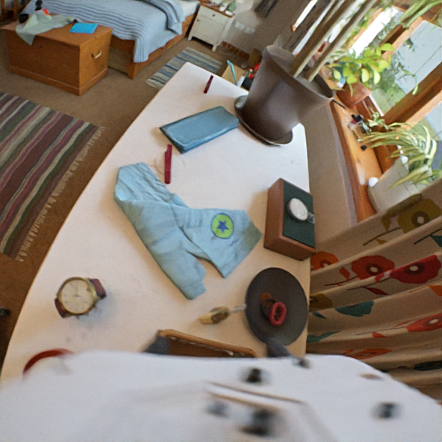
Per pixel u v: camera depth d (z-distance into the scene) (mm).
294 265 440
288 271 427
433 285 208
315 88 510
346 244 431
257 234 433
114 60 1806
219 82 651
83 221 309
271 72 445
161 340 117
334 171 680
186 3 2216
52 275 257
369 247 396
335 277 427
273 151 587
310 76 501
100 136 1483
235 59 3066
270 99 488
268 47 471
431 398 140
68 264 274
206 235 380
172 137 431
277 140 614
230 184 466
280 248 416
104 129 1524
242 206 452
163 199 381
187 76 597
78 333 240
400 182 355
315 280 463
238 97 612
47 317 230
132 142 412
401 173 440
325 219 640
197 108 541
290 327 359
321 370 51
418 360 184
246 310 324
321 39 370
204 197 423
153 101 489
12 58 1233
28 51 1196
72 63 1311
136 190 360
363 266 367
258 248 422
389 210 301
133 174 375
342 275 412
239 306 284
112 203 342
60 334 229
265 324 350
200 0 2520
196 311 322
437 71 492
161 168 413
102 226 319
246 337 333
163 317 298
